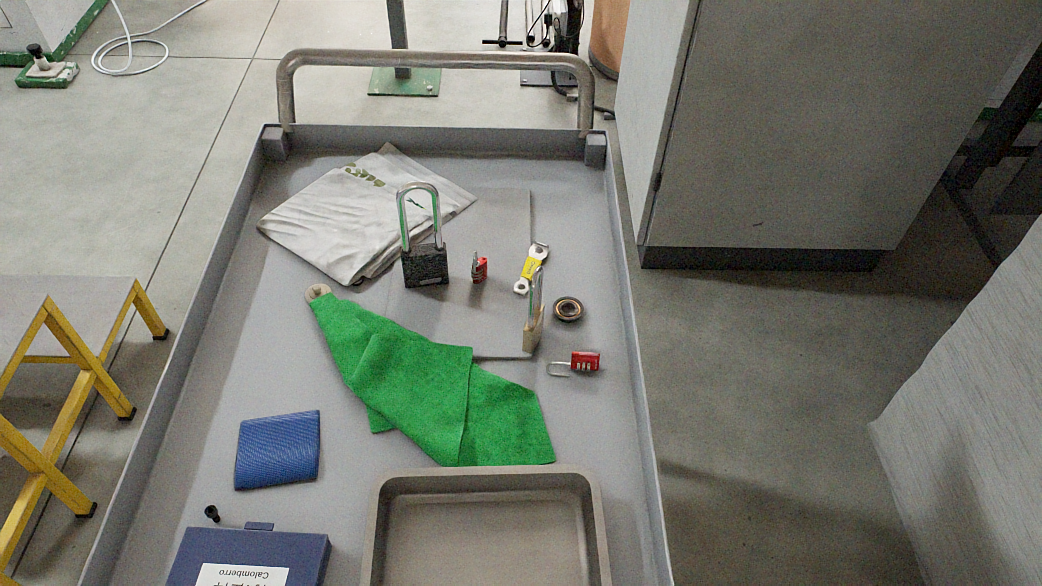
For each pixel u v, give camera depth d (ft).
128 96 7.610
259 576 1.830
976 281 6.127
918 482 4.522
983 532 3.911
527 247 2.731
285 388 2.294
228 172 6.824
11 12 7.451
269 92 7.733
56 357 4.587
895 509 4.718
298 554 1.871
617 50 7.797
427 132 3.053
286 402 2.259
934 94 4.726
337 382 2.314
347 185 2.922
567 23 7.768
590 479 2.005
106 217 6.366
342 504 2.038
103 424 4.982
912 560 4.494
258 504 2.032
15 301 4.023
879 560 4.488
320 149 3.116
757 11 4.273
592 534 1.929
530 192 2.967
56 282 4.984
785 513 4.678
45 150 6.968
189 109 7.485
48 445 4.168
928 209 6.736
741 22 4.326
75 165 6.831
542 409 2.267
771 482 4.822
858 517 4.674
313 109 7.547
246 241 2.731
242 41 8.417
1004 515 3.751
